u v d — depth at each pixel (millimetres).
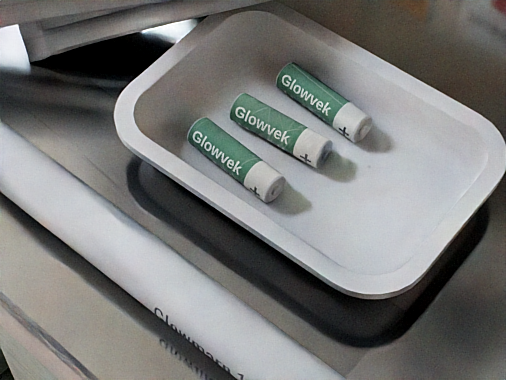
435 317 430
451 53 517
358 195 462
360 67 481
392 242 447
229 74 504
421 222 453
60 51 507
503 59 515
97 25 501
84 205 434
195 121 488
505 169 444
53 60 516
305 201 460
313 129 484
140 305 434
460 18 532
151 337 426
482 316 430
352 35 525
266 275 443
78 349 423
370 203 459
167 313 412
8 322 449
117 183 472
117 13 501
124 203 465
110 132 489
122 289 439
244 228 457
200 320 404
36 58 512
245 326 400
